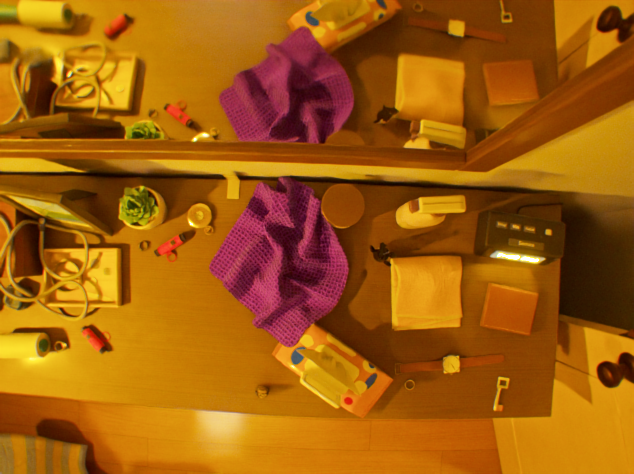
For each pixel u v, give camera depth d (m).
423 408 0.849
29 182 0.866
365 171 0.787
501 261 0.860
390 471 1.649
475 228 0.862
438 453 1.651
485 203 0.864
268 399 0.850
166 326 0.855
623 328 1.090
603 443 0.884
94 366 0.852
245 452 1.652
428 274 0.826
